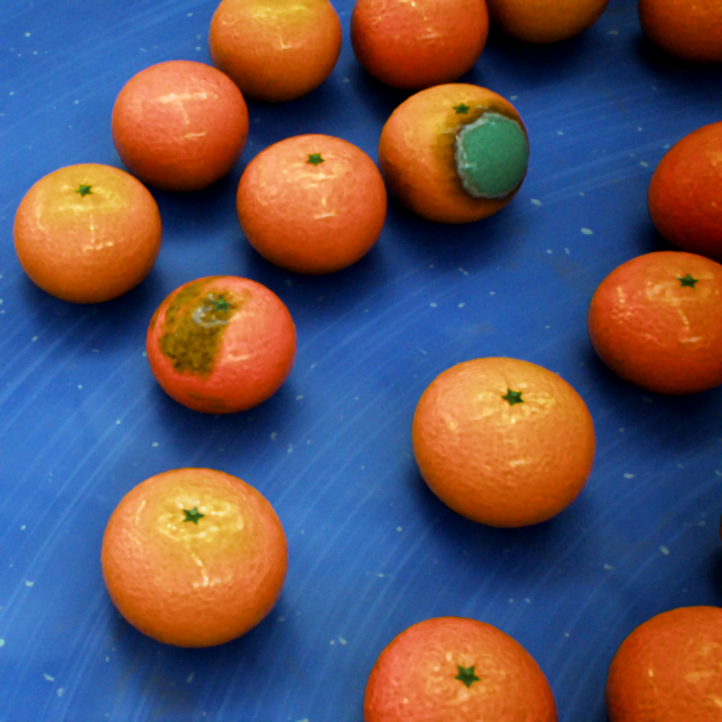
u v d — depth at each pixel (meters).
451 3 0.676
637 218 0.646
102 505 0.558
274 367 0.555
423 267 0.634
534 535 0.537
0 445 0.581
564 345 0.599
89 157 0.698
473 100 0.624
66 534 0.549
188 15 0.771
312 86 0.694
